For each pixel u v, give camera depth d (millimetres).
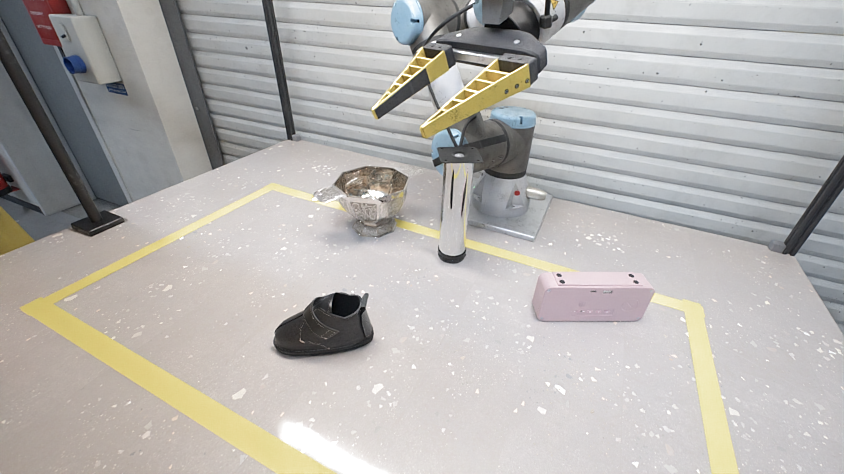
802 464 388
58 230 2048
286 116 1098
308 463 371
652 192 906
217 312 536
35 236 1993
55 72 1852
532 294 594
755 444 404
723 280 642
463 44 393
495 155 665
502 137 666
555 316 539
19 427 390
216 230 713
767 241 858
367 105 1105
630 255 694
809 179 771
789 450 400
